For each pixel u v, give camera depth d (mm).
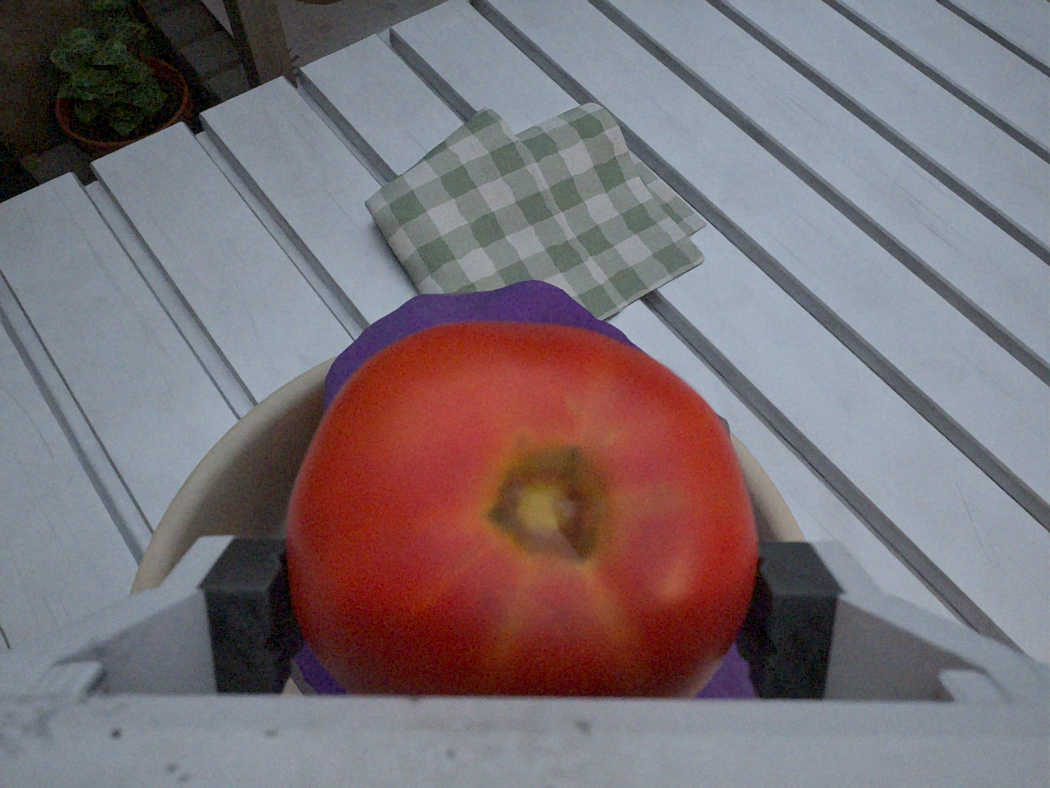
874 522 337
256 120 421
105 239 380
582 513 96
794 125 437
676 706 69
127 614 96
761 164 422
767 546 115
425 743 64
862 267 392
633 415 99
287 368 351
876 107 447
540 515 97
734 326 372
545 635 90
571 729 66
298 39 1124
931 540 326
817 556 112
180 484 323
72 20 1213
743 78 453
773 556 112
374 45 453
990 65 468
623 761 62
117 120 1143
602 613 91
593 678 91
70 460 326
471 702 70
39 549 308
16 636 292
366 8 1112
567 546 95
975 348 372
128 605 98
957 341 374
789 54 468
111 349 351
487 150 383
